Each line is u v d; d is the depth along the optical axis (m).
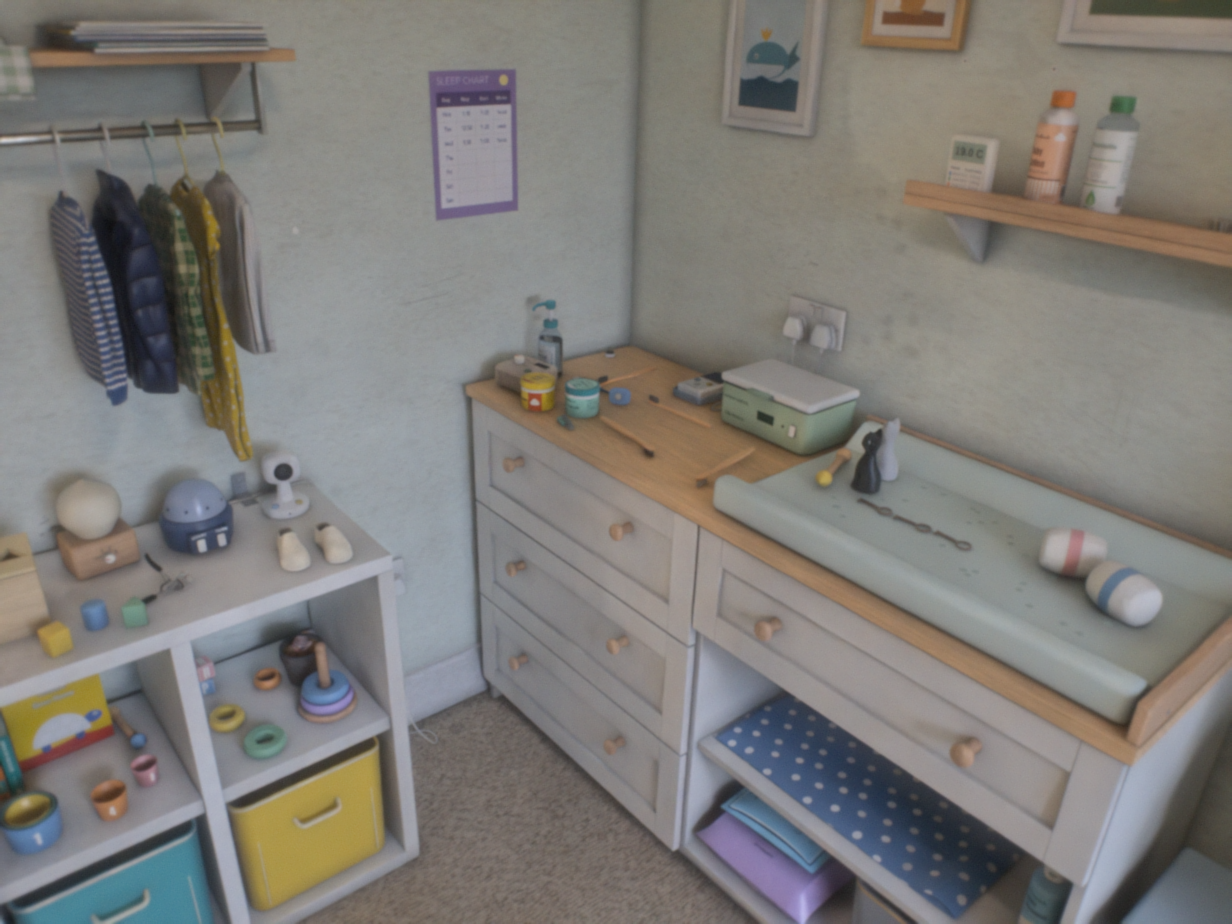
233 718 1.834
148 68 1.567
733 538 1.584
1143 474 1.536
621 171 2.277
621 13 2.120
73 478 1.720
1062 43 1.461
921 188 1.541
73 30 1.288
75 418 1.687
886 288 1.831
